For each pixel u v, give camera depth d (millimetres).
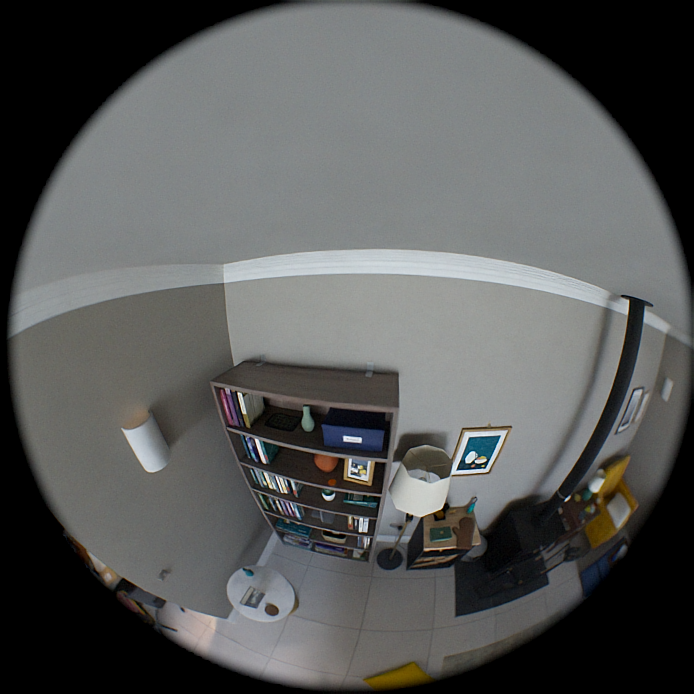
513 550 728
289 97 65
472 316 865
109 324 404
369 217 359
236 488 1100
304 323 1027
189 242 372
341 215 348
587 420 825
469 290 836
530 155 82
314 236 519
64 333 198
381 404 740
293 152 137
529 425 940
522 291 776
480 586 745
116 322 436
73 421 202
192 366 860
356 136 118
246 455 1080
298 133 109
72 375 231
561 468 967
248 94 53
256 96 57
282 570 1123
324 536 1175
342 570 1193
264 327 1077
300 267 930
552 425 905
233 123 77
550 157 69
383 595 907
